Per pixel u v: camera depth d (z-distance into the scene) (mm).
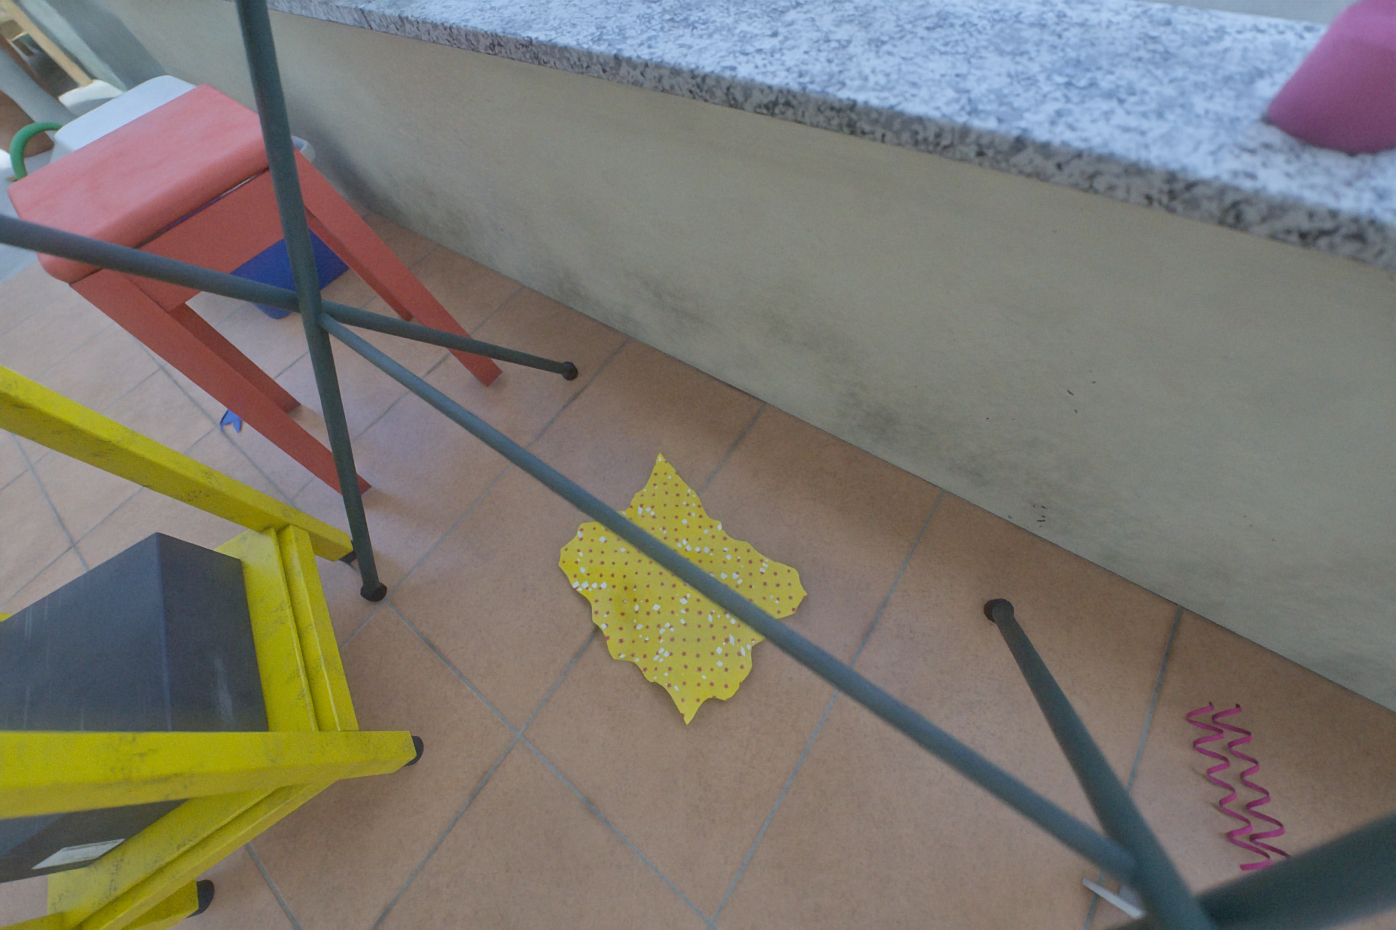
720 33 408
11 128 1660
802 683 586
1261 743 499
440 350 948
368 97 806
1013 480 585
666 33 421
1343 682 508
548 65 468
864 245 464
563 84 533
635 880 513
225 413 931
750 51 385
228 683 478
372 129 886
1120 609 580
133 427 954
